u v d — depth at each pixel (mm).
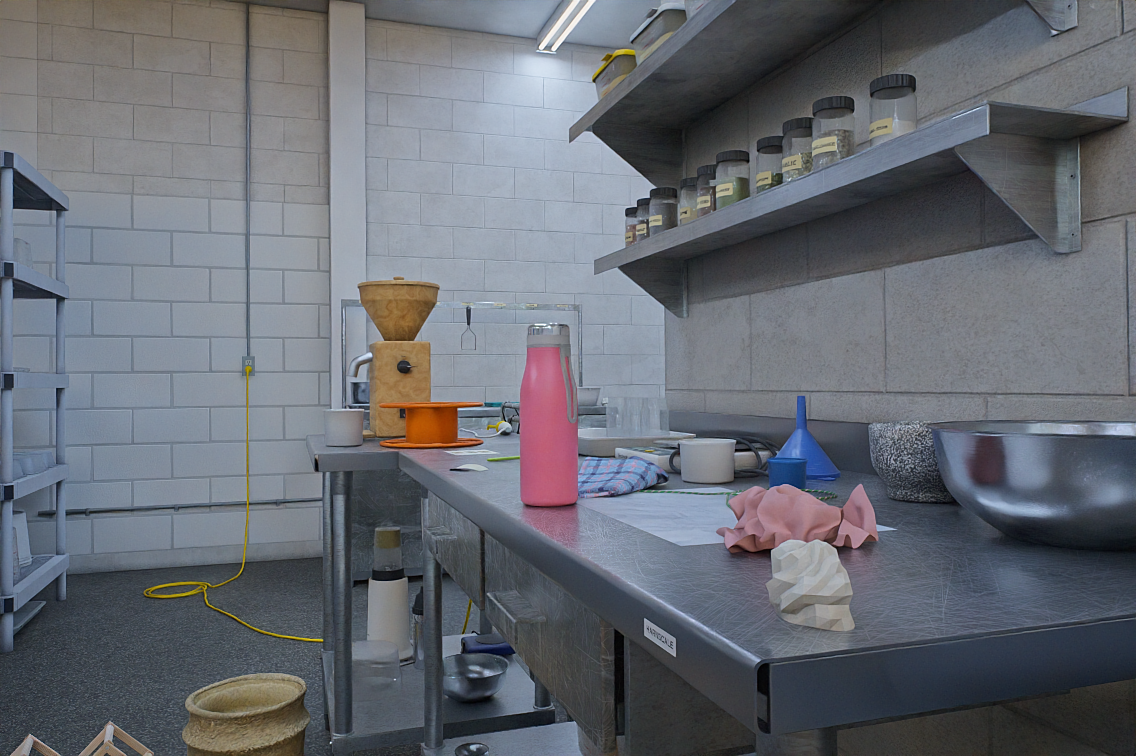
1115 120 948
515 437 2393
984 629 505
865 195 1323
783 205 1252
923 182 1239
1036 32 1067
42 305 4674
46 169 4696
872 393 1369
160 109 4880
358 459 1922
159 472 4845
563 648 830
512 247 5521
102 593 4262
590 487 1114
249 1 5010
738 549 744
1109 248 973
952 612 543
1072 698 1022
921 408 1263
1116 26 964
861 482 1234
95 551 4737
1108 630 531
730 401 1807
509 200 5519
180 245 4898
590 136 5701
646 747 727
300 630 3591
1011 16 1104
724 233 1653
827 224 1481
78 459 4719
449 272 5389
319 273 5136
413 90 5336
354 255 5012
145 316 4835
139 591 4297
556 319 5607
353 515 4320
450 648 2577
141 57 4854
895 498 1049
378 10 5146
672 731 735
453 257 5398
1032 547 749
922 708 486
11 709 2739
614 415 4792
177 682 2975
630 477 1137
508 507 1016
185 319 4899
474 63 5461
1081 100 1007
